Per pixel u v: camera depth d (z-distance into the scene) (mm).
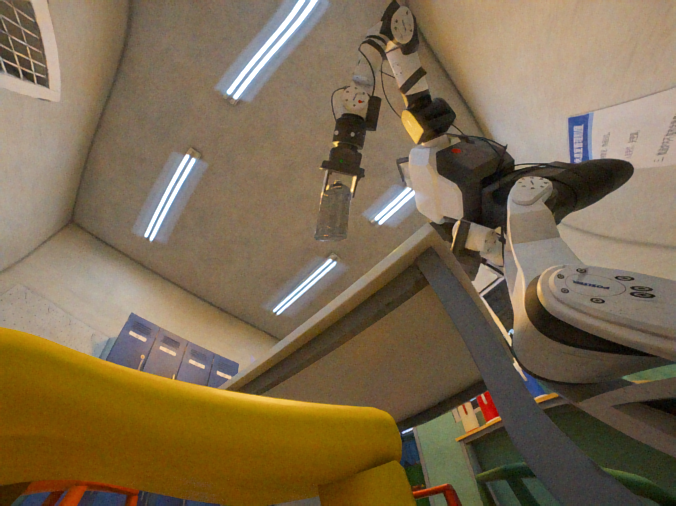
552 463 132
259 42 1568
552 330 243
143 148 2093
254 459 63
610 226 1406
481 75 1356
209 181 2363
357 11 1408
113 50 1442
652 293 204
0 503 166
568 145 1224
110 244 2768
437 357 551
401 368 572
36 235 1885
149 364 1897
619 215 1321
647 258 1330
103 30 1315
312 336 481
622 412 235
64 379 56
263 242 2829
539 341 267
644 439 239
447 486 688
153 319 2659
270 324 3714
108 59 1451
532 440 142
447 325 475
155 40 1487
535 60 1073
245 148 2174
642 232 1323
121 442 54
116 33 1390
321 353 450
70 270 2199
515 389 170
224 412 69
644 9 867
